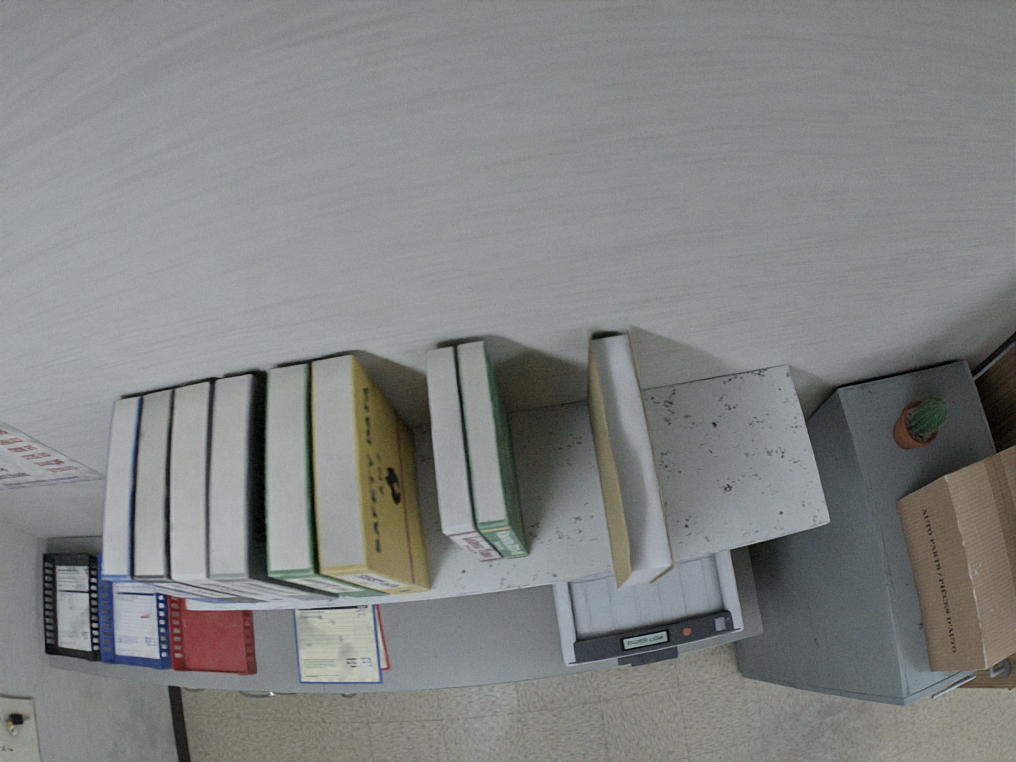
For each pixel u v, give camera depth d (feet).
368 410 2.460
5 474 3.215
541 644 4.460
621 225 1.934
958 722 5.804
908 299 2.681
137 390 2.448
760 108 1.488
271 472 2.213
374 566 2.110
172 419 2.371
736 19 1.207
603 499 2.985
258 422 2.401
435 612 4.631
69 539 5.097
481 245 1.939
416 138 1.477
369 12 1.103
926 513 2.908
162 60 1.063
